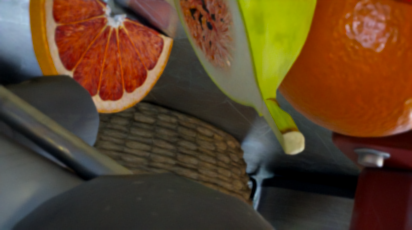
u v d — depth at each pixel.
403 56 0.235
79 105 0.105
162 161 0.566
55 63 0.332
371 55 0.235
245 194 0.643
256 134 0.622
